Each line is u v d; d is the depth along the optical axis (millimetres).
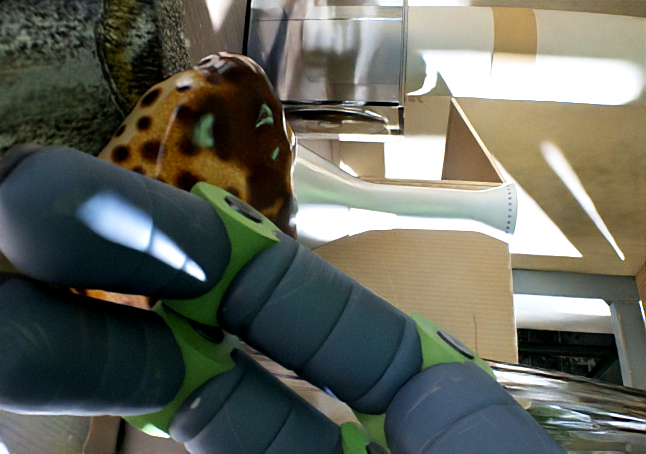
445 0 419
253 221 66
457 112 417
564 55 322
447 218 187
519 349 1224
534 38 323
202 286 60
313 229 188
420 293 309
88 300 52
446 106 508
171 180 87
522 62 329
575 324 769
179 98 89
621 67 317
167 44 106
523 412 55
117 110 98
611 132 494
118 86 97
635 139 494
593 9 397
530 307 693
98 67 90
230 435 61
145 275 51
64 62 83
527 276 688
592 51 317
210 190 66
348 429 71
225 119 93
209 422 61
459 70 342
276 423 62
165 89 91
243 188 92
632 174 532
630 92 328
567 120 494
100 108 94
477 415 54
